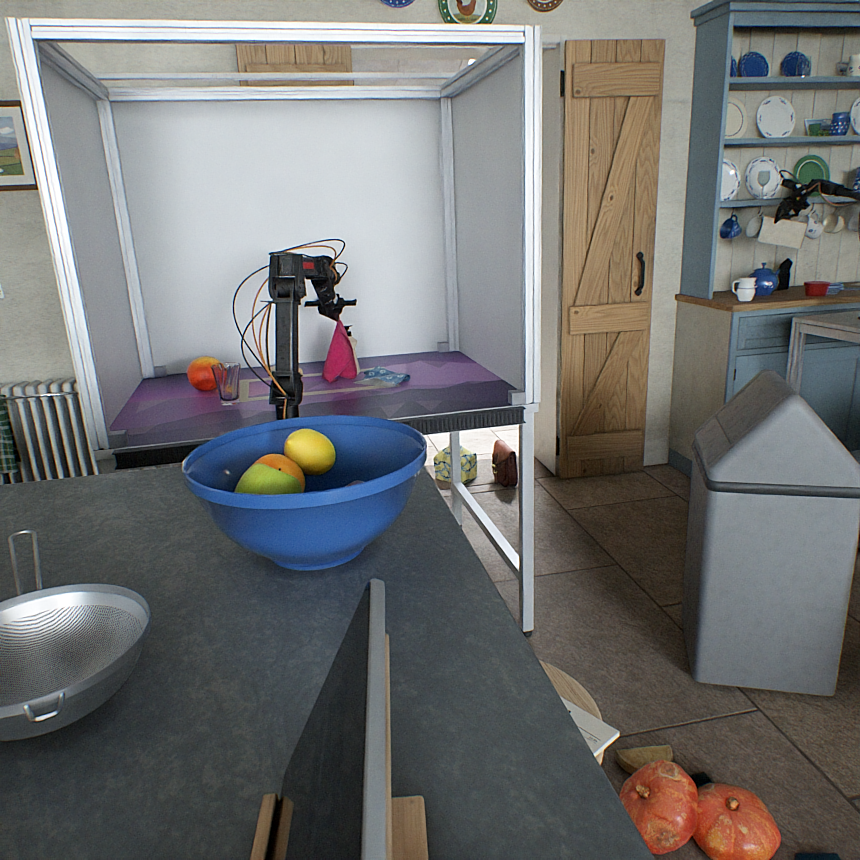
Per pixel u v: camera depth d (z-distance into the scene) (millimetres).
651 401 3561
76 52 2638
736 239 3383
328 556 789
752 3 2831
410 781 514
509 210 2071
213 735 569
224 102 2392
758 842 1404
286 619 728
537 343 1959
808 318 2803
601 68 2955
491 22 2875
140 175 2394
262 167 2477
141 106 2338
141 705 608
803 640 1868
